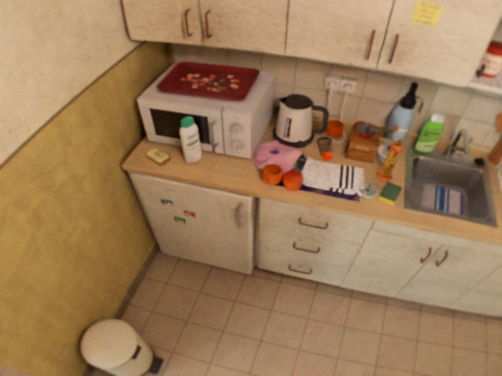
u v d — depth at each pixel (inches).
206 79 59.08
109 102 53.62
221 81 58.64
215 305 78.24
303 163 60.56
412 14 38.17
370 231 58.09
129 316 75.83
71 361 59.36
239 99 54.39
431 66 42.76
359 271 69.64
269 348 71.69
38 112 40.21
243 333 73.91
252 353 70.93
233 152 60.13
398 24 39.69
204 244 75.31
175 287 81.05
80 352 61.93
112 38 49.17
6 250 40.38
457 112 59.55
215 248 75.44
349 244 62.50
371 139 58.83
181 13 45.99
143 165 60.00
